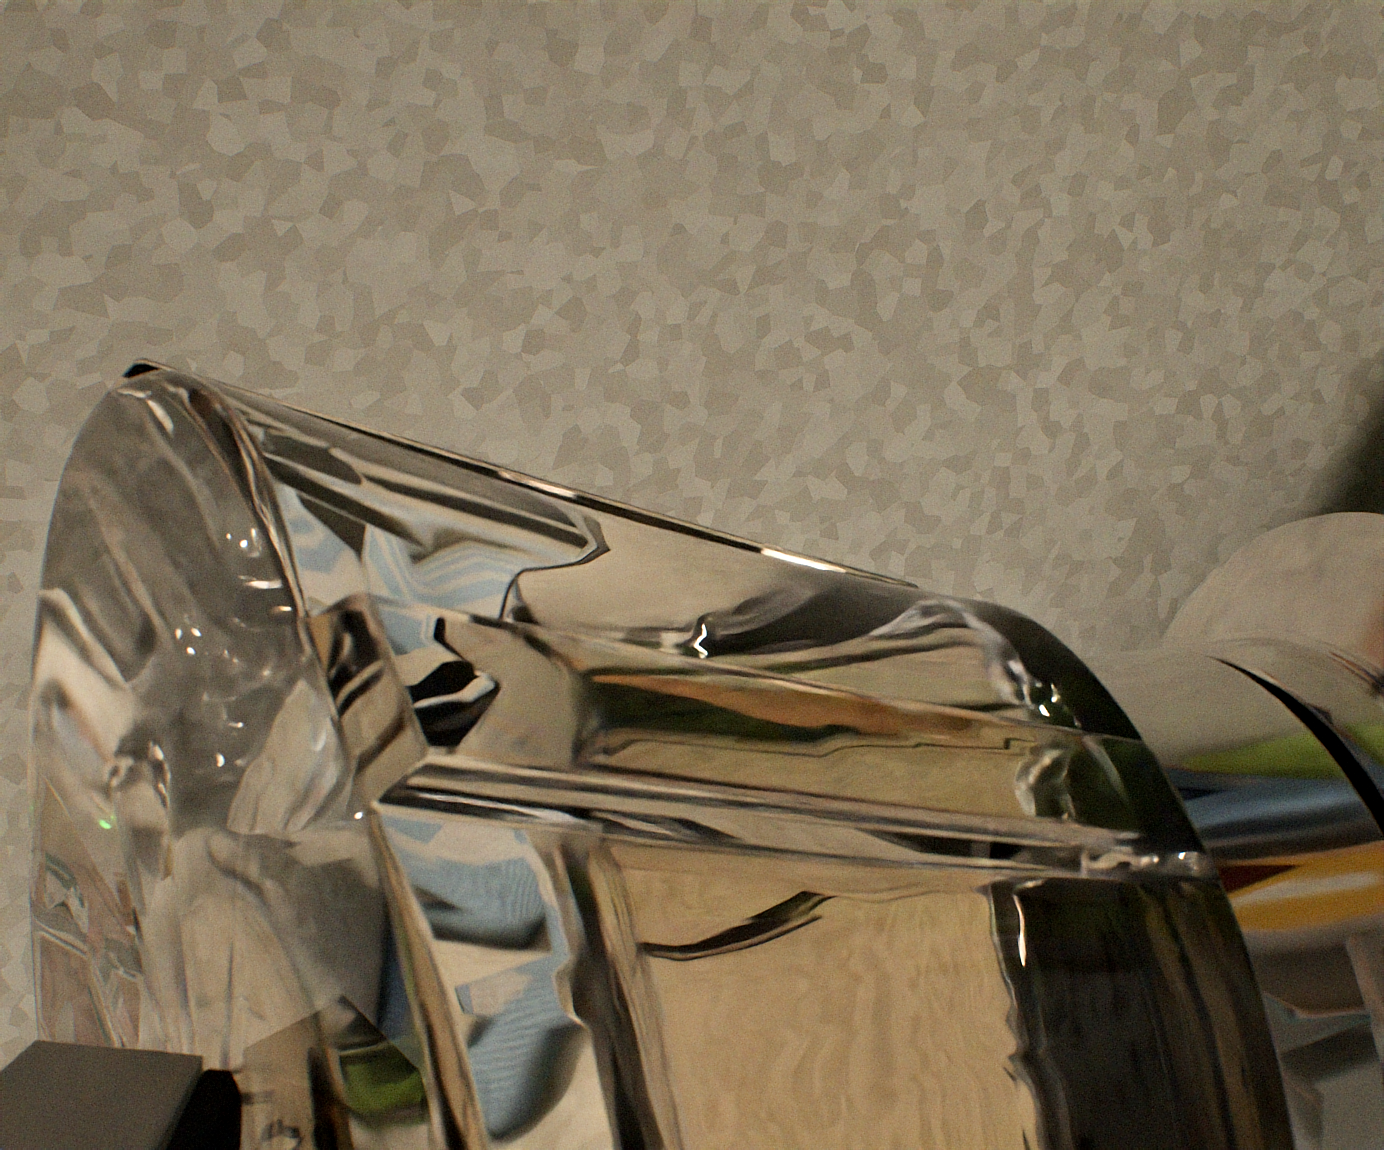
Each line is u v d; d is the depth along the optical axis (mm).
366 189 220
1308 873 131
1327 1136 127
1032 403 256
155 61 209
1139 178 252
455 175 223
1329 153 260
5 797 227
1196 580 273
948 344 250
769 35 230
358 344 225
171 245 215
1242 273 261
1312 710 140
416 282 225
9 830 228
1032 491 260
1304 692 141
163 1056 122
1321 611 149
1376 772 137
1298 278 264
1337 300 267
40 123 207
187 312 218
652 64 227
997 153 244
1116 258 254
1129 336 258
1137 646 273
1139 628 272
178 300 217
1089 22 243
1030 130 245
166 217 214
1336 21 255
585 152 227
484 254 227
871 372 247
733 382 242
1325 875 132
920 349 249
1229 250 260
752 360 242
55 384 215
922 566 258
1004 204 247
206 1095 120
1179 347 261
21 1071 119
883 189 241
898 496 254
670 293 236
